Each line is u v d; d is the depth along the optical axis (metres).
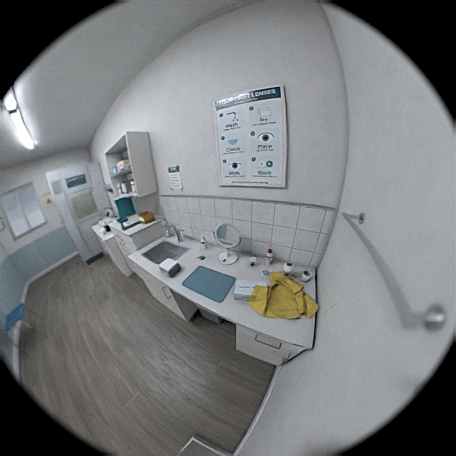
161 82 0.680
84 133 1.464
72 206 1.660
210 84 0.572
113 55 0.353
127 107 0.971
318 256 0.744
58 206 1.421
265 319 0.542
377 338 0.123
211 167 0.867
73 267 1.946
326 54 0.215
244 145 0.681
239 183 0.809
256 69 0.424
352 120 0.325
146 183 1.136
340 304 0.344
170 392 0.573
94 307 1.223
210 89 0.592
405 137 0.096
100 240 2.248
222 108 0.622
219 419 0.401
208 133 0.757
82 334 0.846
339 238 0.516
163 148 0.997
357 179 0.365
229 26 0.273
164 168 1.096
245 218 0.907
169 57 0.526
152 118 0.899
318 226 0.674
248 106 0.556
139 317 1.209
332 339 0.292
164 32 0.308
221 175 0.845
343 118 0.372
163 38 0.365
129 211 1.639
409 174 0.112
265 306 0.579
